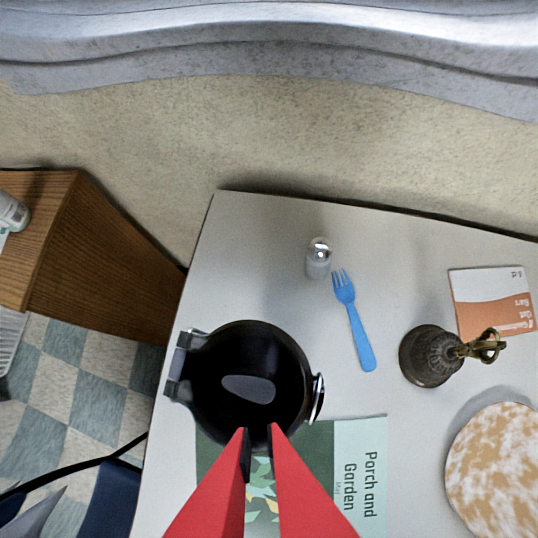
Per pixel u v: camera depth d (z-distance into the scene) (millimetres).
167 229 800
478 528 267
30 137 445
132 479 547
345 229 451
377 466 320
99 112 376
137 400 1058
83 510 883
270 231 458
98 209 600
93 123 401
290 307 412
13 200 421
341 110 326
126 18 219
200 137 418
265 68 273
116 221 677
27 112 380
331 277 425
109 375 1099
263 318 409
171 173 525
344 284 413
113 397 1064
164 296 1007
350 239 445
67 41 216
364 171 426
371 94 292
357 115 328
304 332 398
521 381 341
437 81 238
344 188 478
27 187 507
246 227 463
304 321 404
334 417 354
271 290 423
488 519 274
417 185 426
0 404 1012
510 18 177
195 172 511
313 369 379
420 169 390
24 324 1197
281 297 418
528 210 393
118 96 343
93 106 363
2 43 231
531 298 386
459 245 430
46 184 501
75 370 1110
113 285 704
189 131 407
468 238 433
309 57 251
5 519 378
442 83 239
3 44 232
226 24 195
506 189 368
